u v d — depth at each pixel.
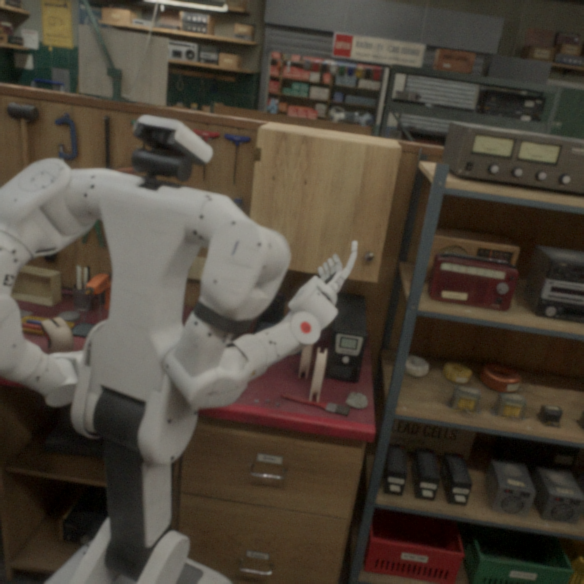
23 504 1.774
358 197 1.571
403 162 1.741
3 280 0.980
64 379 1.172
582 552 2.090
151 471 1.150
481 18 5.506
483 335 1.931
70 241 1.090
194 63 5.783
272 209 1.603
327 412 1.455
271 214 1.609
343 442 1.462
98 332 1.071
